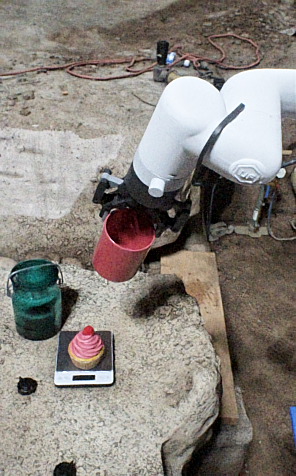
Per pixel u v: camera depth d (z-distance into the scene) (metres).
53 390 0.844
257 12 2.956
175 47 2.685
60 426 0.787
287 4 3.044
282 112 0.593
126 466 0.739
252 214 3.112
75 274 1.106
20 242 1.905
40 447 0.755
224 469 1.491
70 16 3.356
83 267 1.893
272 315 2.420
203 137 0.506
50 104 1.836
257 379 2.079
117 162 1.736
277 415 1.937
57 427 0.785
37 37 2.590
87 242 1.892
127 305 1.034
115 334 0.962
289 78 0.552
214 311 1.745
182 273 1.913
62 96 1.901
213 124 0.500
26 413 0.802
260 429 1.880
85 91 1.966
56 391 0.842
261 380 2.076
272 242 2.959
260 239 2.975
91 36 2.765
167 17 3.245
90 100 1.906
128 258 0.712
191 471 1.487
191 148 0.520
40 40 2.578
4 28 2.655
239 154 0.508
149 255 2.059
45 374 0.870
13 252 1.915
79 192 1.816
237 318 2.384
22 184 1.818
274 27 2.909
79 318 0.992
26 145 1.753
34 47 2.515
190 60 2.391
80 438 0.772
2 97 1.850
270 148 0.505
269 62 2.623
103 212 0.728
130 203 0.669
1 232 1.898
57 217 1.863
